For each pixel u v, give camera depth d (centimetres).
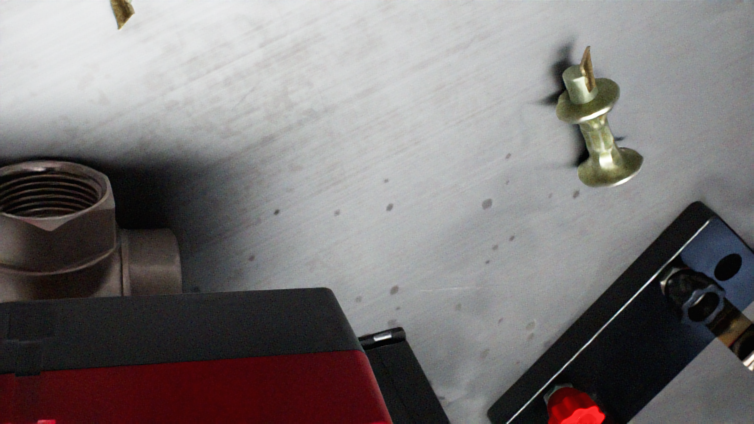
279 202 23.2
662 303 28.2
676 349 29.6
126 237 20.4
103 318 15.1
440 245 25.5
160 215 22.3
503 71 23.2
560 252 27.1
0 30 18.8
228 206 22.8
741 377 33.4
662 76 24.8
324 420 13.6
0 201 19.7
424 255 25.6
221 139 21.8
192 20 20.0
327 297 16.8
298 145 22.5
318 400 14.0
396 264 25.4
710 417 34.1
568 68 23.1
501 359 28.8
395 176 23.9
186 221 22.6
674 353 29.7
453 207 25.0
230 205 22.8
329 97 22.1
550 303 28.1
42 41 19.2
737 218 28.8
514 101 23.8
